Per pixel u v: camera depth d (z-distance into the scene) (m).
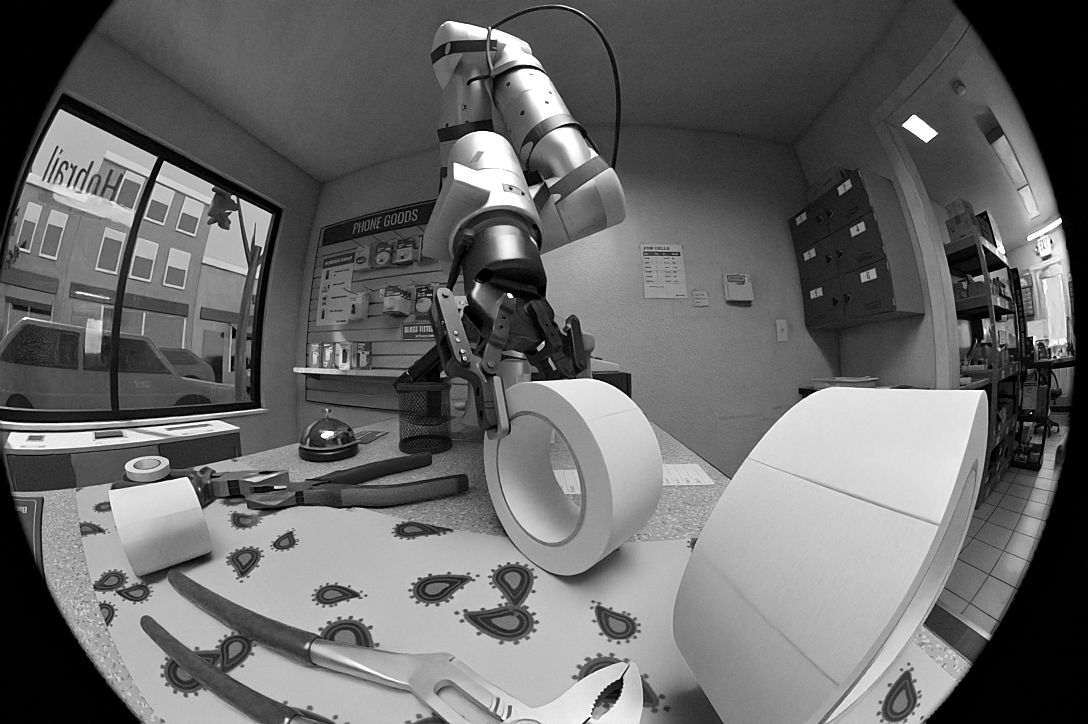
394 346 1.417
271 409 1.343
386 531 0.167
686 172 1.262
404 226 1.455
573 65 0.965
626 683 0.053
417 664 0.063
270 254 1.359
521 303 0.226
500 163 0.265
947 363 0.396
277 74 0.702
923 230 0.454
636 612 0.100
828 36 0.399
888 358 0.729
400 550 0.148
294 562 0.110
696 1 0.537
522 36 0.815
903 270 0.547
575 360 0.227
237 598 0.066
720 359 1.179
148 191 0.498
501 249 0.213
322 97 0.946
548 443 0.210
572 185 0.331
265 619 0.056
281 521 0.146
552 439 0.447
